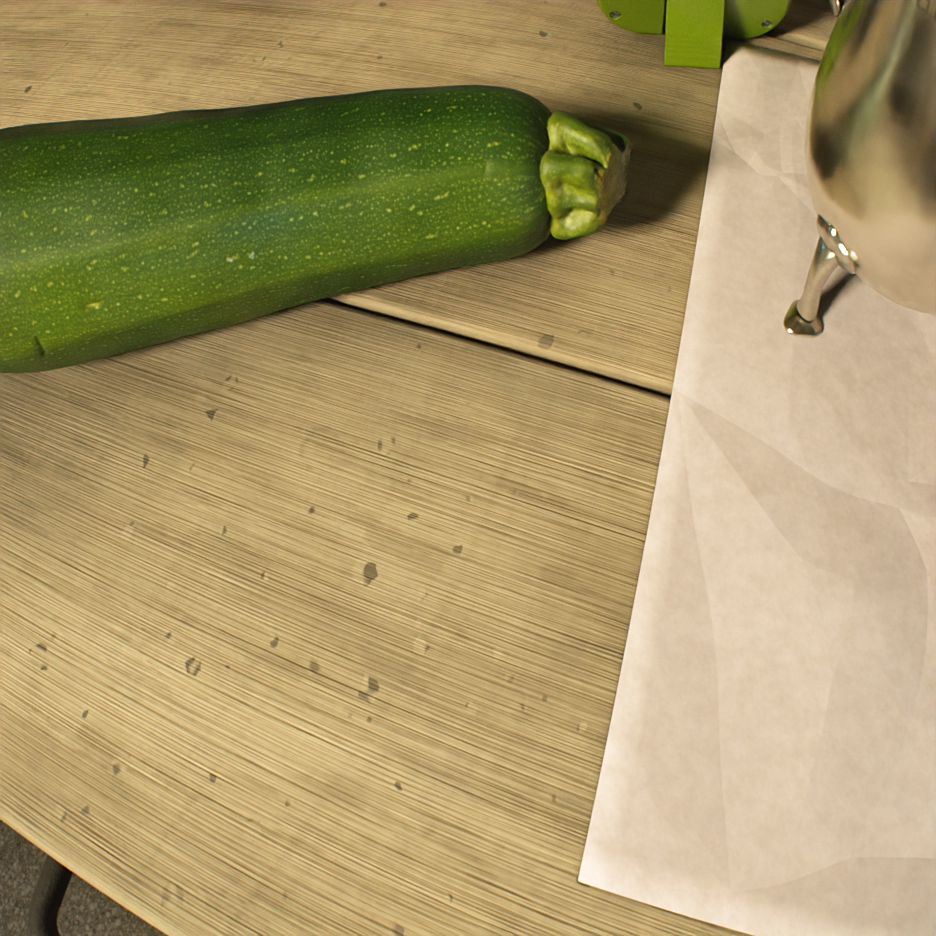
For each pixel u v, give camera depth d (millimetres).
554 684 164
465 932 145
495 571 177
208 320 198
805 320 196
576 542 178
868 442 182
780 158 226
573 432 191
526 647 168
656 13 248
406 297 213
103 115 266
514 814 154
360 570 179
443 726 162
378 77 257
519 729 161
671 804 151
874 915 137
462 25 267
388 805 156
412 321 213
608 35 258
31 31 303
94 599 181
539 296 210
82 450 201
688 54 245
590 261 214
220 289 189
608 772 155
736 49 250
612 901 145
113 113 266
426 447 192
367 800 157
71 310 182
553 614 171
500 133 187
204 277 186
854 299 201
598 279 211
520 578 175
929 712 153
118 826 157
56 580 184
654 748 156
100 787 161
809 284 189
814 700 157
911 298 171
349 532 184
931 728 152
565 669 166
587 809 153
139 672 172
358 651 171
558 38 259
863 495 176
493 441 191
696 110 238
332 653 171
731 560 172
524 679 165
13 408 210
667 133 234
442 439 193
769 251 210
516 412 194
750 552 173
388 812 156
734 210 218
